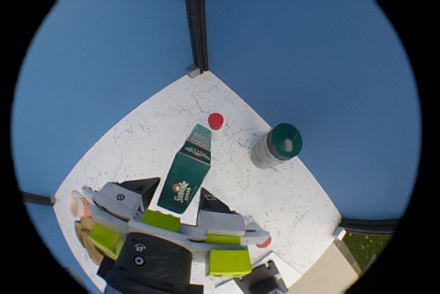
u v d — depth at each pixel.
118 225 0.065
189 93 0.453
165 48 0.336
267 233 0.101
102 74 0.248
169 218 0.081
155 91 0.446
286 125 0.238
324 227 0.267
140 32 0.241
